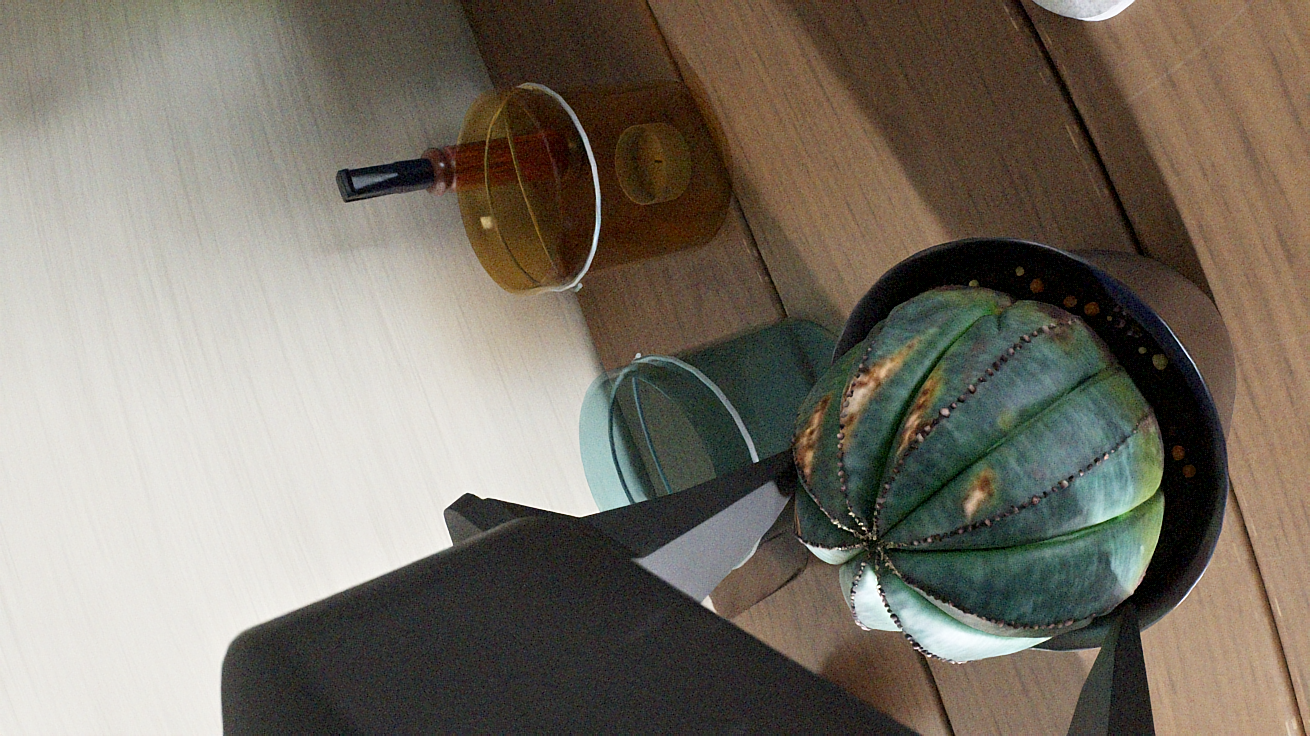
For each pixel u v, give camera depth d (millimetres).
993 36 241
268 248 399
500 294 468
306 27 445
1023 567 136
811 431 168
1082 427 135
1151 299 163
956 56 254
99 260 349
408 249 443
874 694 369
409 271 440
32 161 340
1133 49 208
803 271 335
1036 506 132
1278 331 198
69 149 352
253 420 372
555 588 51
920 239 286
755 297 362
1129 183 221
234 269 386
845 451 152
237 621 341
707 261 380
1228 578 224
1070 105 231
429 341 435
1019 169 248
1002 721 311
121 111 371
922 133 273
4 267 322
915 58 266
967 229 270
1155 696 253
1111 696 128
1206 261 209
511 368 458
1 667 279
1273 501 209
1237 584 222
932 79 263
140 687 309
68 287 337
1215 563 227
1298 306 192
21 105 342
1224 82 191
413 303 436
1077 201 236
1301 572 205
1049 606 137
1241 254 201
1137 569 143
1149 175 216
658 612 51
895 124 280
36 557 300
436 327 440
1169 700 249
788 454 182
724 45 333
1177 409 152
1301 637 208
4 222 326
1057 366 140
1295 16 172
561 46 422
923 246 286
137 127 374
